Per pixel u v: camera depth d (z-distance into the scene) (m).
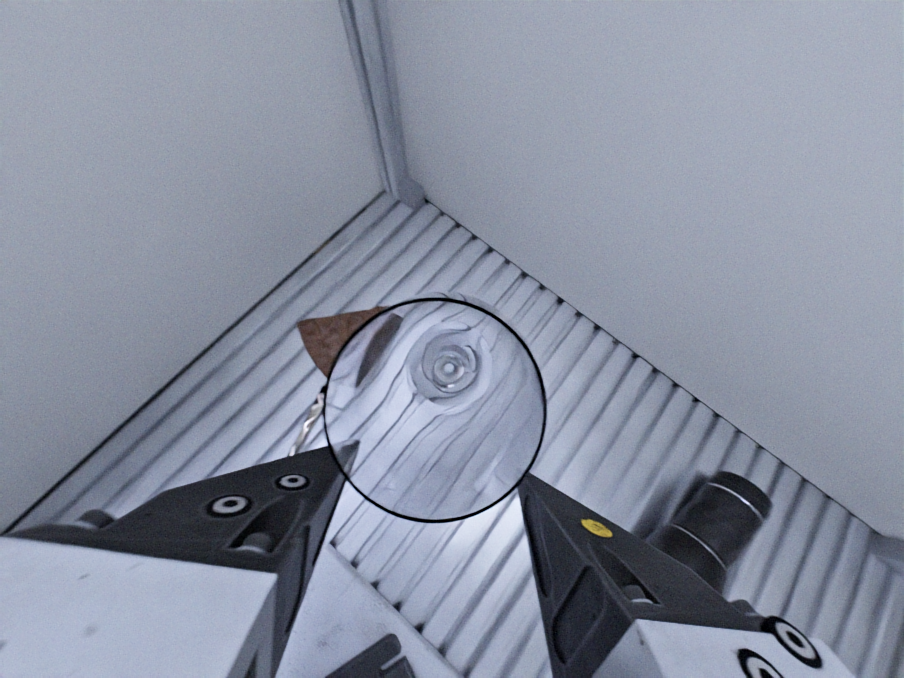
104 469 0.338
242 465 0.346
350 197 0.414
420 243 0.437
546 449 0.369
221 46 0.214
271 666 0.057
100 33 0.170
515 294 0.422
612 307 0.367
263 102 0.257
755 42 0.147
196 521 0.056
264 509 0.064
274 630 0.053
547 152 0.266
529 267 0.417
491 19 0.215
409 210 0.452
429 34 0.254
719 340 0.299
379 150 0.386
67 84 0.172
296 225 0.370
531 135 0.264
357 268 0.432
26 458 0.288
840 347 0.228
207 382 0.381
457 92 0.280
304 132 0.303
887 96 0.134
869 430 0.264
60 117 0.177
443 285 0.420
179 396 0.363
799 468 0.364
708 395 0.373
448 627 0.313
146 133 0.212
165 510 0.057
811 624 0.332
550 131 0.250
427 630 0.311
